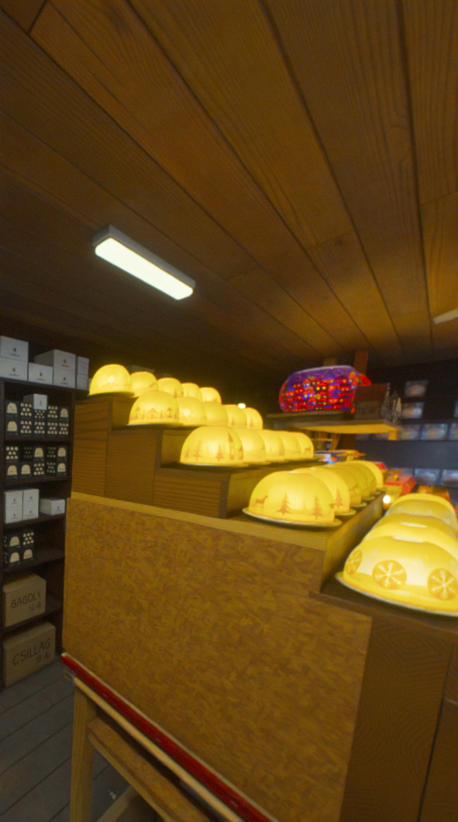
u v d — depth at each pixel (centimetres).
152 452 60.5
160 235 100.3
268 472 60.5
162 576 60.2
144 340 201.8
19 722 174.2
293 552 43.6
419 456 255.5
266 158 73.1
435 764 34.6
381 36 51.2
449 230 97.1
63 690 196.9
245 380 324.7
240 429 61.7
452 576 35.0
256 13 48.5
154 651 62.6
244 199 85.3
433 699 34.5
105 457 70.1
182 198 85.1
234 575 49.9
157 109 62.5
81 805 86.4
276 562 45.3
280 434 75.7
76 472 77.9
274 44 52.3
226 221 93.8
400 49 52.9
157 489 60.1
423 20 49.2
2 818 129.6
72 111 63.0
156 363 258.8
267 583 46.4
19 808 133.1
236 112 63.0
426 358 238.9
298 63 54.9
